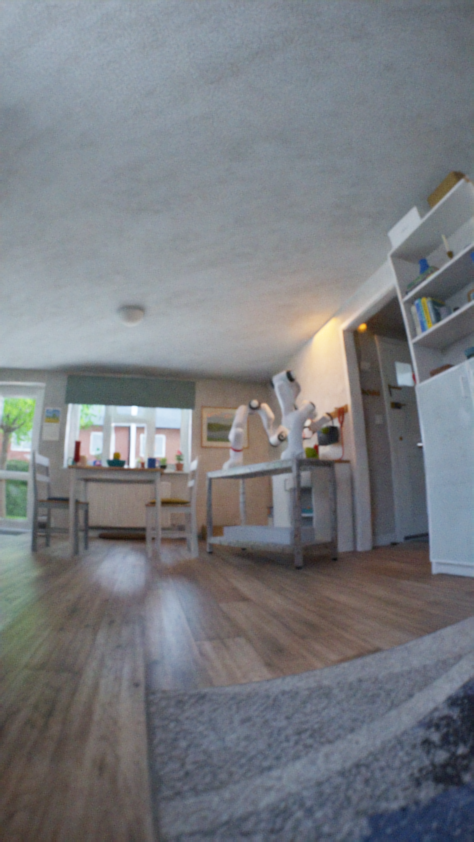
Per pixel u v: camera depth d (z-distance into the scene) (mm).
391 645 805
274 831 235
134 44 886
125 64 975
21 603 1112
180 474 4651
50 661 685
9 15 607
